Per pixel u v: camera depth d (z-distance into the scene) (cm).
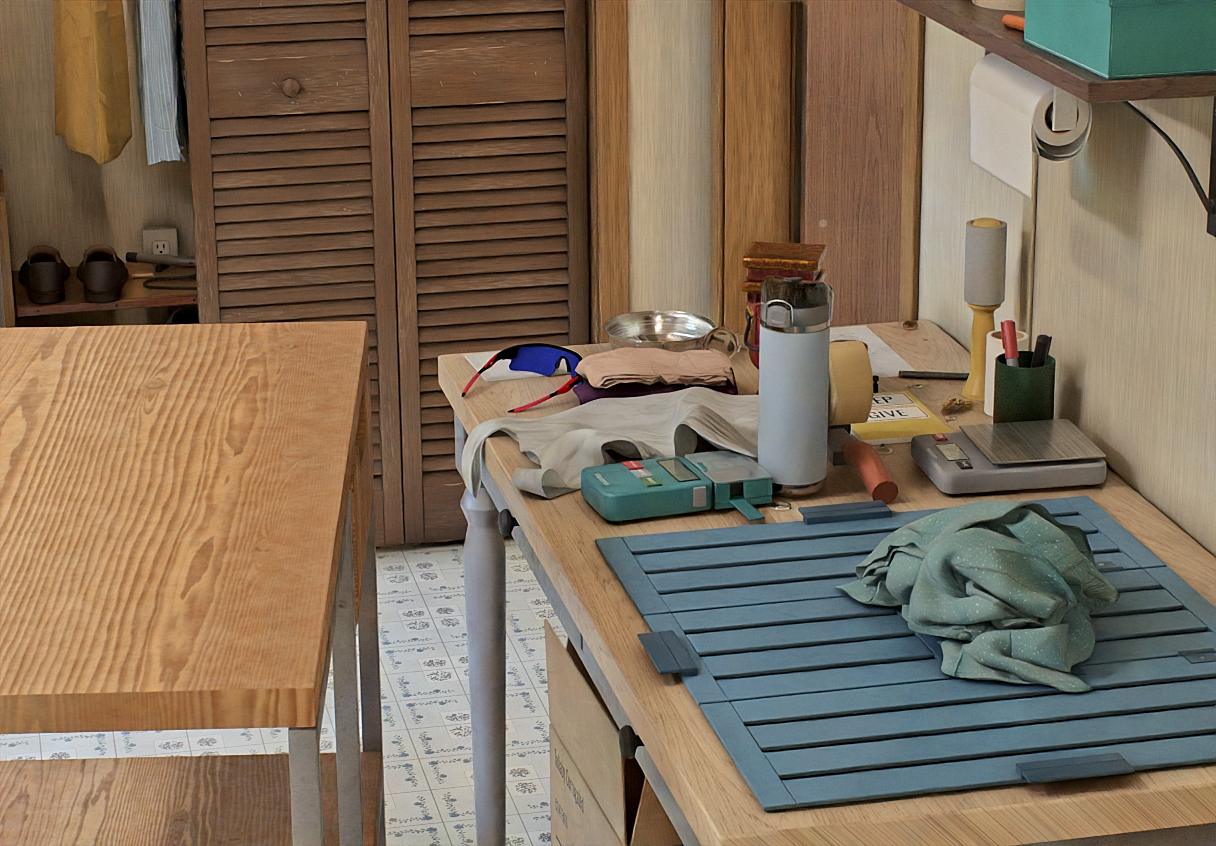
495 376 378.3
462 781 439.5
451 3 506.3
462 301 522.6
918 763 263.4
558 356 377.4
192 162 503.4
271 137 506.5
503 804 404.6
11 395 298.7
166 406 294.6
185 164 600.9
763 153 513.8
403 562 528.8
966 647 282.0
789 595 302.2
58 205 597.6
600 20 507.0
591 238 523.6
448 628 498.2
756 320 355.5
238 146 505.1
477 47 508.8
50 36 586.9
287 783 328.2
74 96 552.2
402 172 512.3
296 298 515.4
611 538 319.0
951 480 331.8
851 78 508.7
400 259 517.0
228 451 280.7
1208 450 316.4
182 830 316.9
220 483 271.7
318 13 501.3
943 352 388.3
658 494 325.5
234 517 262.7
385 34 504.2
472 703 399.5
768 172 515.1
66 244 600.4
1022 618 280.6
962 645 284.5
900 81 510.6
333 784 327.8
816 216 515.3
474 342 526.1
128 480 272.8
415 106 509.3
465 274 522.1
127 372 306.1
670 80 514.3
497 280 523.1
